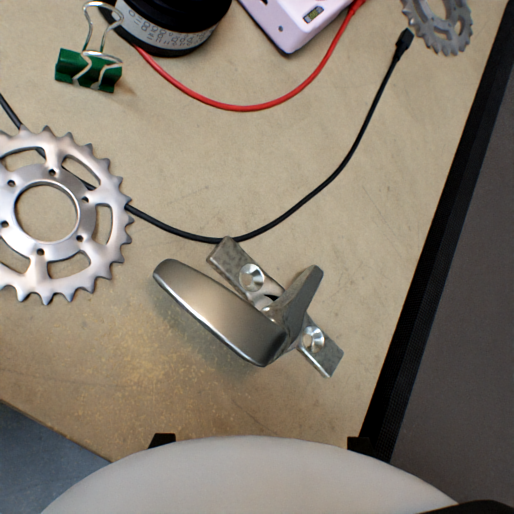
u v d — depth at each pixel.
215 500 0.053
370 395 0.255
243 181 0.241
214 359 0.219
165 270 0.196
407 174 0.295
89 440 0.190
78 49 0.214
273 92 0.259
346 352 0.253
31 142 0.194
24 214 0.192
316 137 0.267
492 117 0.322
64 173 0.198
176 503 0.054
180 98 0.233
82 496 0.063
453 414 0.263
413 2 0.325
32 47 0.205
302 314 0.222
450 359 0.269
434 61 0.325
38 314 0.189
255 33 0.260
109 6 0.183
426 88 0.317
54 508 0.065
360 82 0.290
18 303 0.186
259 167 0.247
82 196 0.200
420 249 0.290
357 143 0.277
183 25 0.211
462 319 0.278
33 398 0.183
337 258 0.260
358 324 0.259
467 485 0.259
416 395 0.253
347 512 0.052
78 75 0.201
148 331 0.207
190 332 0.216
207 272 0.224
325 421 0.240
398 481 0.061
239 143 0.244
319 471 0.059
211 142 0.237
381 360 0.262
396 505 0.055
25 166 0.191
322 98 0.274
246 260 0.229
